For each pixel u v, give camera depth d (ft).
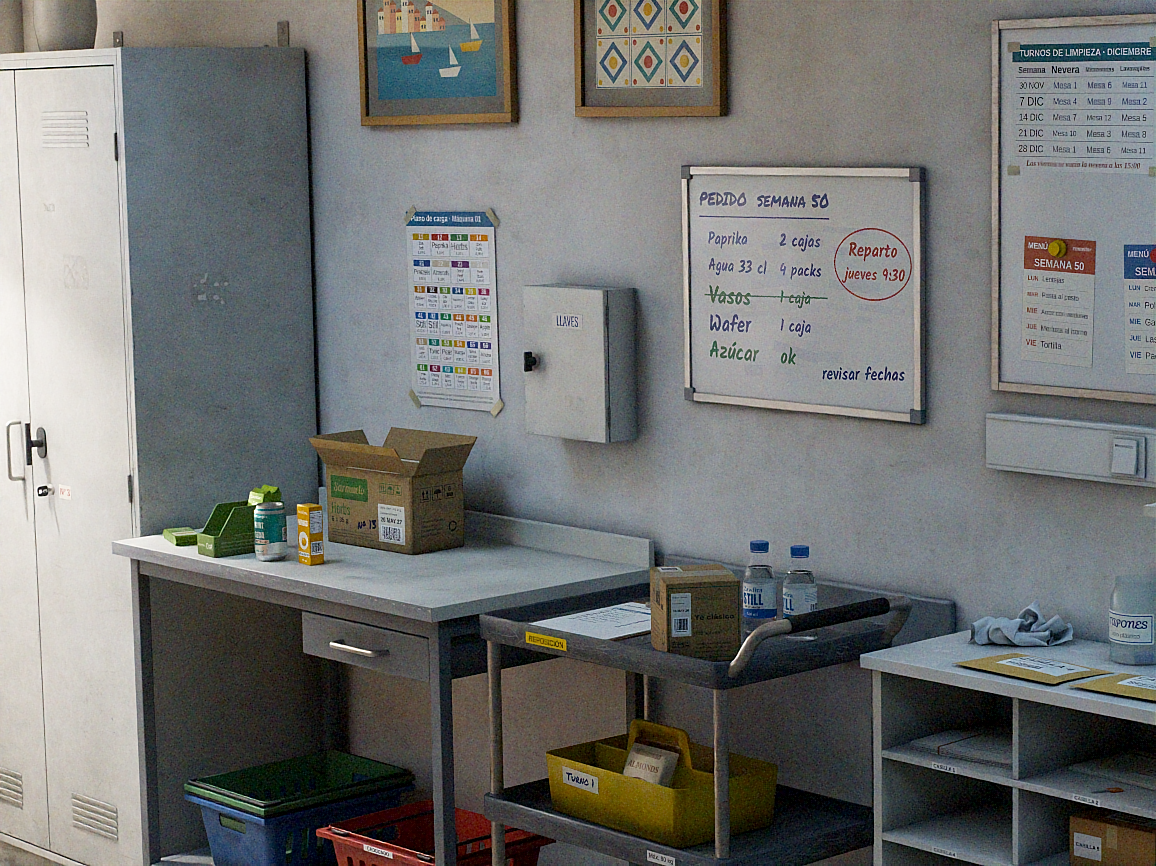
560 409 17.264
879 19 15.257
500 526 18.137
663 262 16.814
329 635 16.863
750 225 16.154
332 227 19.426
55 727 19.947
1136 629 13.839
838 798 16.117
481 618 15.829
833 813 15.737
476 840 17.262
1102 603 14.464
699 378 16.622
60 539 19.617
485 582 16.662
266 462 19.452
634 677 17.136
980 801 14.975
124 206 18.505
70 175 19.005
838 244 15.623
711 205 16.390
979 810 14.828
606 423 16.955
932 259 15.134
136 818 19.193
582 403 17.095
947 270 15.059
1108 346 14.215
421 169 18.572
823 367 15.812
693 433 16.761
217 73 18.893
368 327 19.216
